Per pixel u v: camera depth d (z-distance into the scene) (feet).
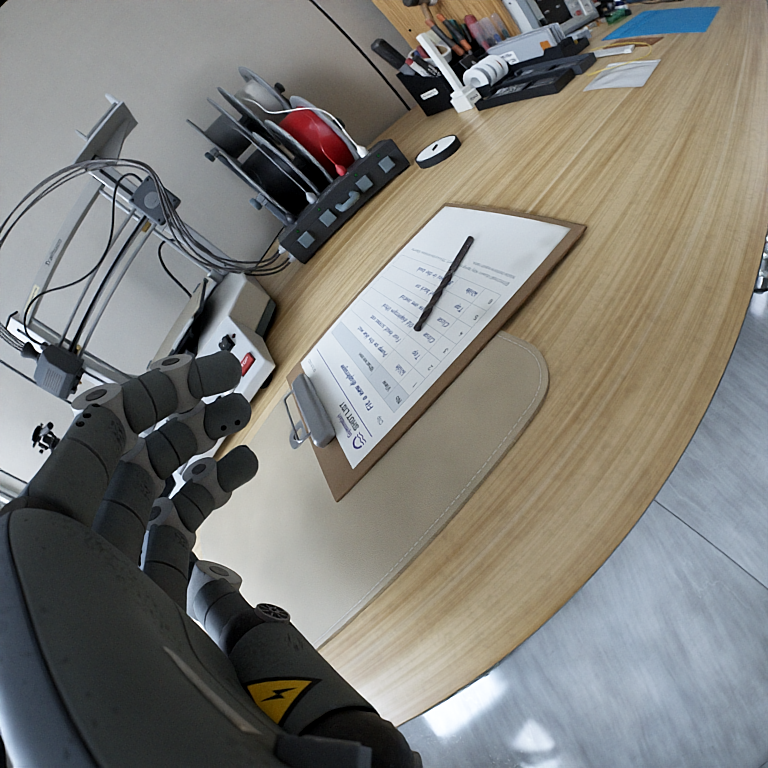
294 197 1.573
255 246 2.547
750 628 0.976
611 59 0.874
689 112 0.488
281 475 0.809
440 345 0.656
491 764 1.482
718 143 0.405
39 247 1.486
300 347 1.122
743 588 1.168
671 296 0.407
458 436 0.544
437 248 0.837
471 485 0.486
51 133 1.114
